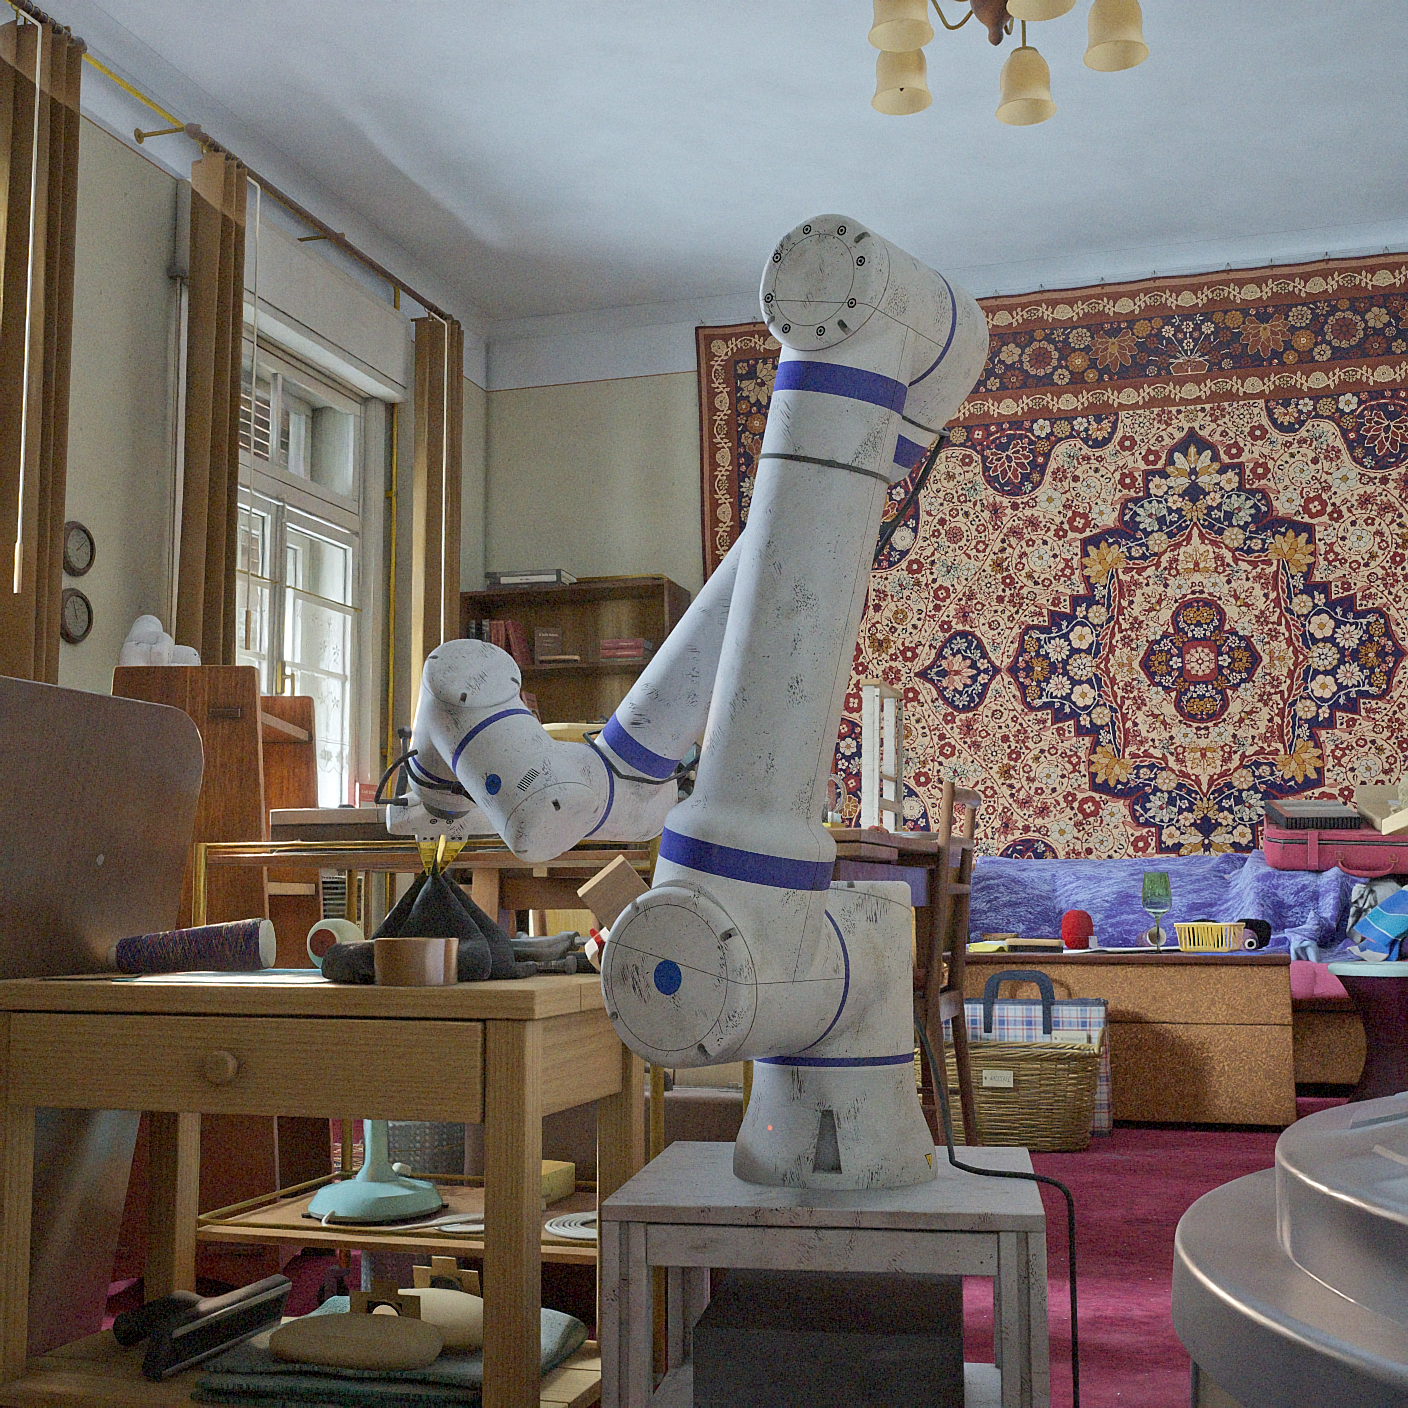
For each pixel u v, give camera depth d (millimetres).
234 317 5128
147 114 5177
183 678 2773
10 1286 1854
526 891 3176
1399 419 6371
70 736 1996
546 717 7270
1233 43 5080
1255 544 6480
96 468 4877
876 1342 1521
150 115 5191
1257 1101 4612
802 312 1461
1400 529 6332
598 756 1746
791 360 1486
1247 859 6131
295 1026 1761
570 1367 1898
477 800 1694
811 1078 1608
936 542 6855
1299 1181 423
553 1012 1730
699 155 5830
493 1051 1701
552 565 7360
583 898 1886
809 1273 1770
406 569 6728
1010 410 6812
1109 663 6599
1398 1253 367
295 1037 1760
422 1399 1710
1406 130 5661
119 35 4990
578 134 5667
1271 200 6226
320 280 5921
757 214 6335
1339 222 6431
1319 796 6320
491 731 1688
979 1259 1456
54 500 4315
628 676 7178
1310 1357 350
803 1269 1478
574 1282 2572
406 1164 2684
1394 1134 441
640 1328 1492
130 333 5055
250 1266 2672
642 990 1486
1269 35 5033
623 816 1765
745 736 1478
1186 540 6557
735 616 1502
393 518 6555
